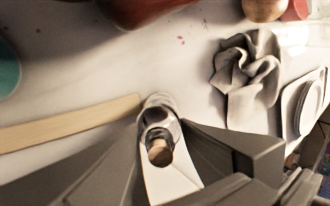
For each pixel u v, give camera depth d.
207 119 0.159
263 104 0.246
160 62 0.089
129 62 0.061
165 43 0.086
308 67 0.373
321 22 0.374
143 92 0.082
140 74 0.075
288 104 0.324
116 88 0.056
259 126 0.260
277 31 0.213
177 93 0.116
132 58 0.062
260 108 0.243
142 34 0.062
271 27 0.197
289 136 0.398
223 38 0.139
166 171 0.110
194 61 0.121
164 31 0.079
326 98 0.617
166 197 0.109
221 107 0.173
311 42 0.344
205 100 0.149
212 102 0.159
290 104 0.333
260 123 0.260
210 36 0.124
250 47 0.148
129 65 0.062
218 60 0.137
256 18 0.133
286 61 0.264
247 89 0.180
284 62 0.259
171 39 0.089
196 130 0.051
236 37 0.139
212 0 0.103
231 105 0.174
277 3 0.119
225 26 0.134
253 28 0.169
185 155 0.141
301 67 0.333
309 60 0.365
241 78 0.173
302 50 0.311
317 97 0.457
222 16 0.124
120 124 0.064
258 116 0.248
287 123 0.354
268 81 0.222
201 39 0.117
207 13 0.107
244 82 0.182
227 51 0.135
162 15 0.053
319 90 0.432
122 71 0.057
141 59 0.071
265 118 0.268
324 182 2.199
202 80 0.138
